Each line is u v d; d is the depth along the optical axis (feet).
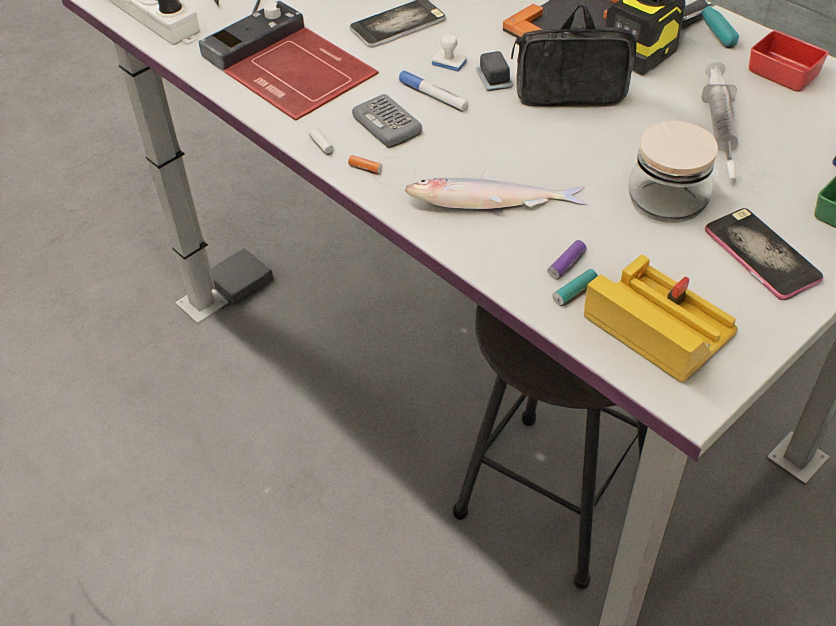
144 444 6.981
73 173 8.932
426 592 6.191
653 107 4.965
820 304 4.079
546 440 6.908
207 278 7.624
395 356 7.439
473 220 4.465
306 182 8.763
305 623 6.080
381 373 7.337
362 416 7.086
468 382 7.259
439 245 4.366
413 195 4.466
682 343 3.718
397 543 6.419
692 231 4.379
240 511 6.607
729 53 5.249
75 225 8.482
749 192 4.535
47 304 7.888
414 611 6.111
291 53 5.334
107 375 7.398
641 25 4.947
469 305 7.754
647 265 4.125
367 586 6.229
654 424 3.773
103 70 9.966
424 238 4.398
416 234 4.416
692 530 6.421
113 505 6.664
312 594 6.204
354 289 7.900
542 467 6.765
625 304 3.854
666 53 5.206
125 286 7.993
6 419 7.158
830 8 8.835
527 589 6.185
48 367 7.464
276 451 6.911
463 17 5.544
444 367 7.357
